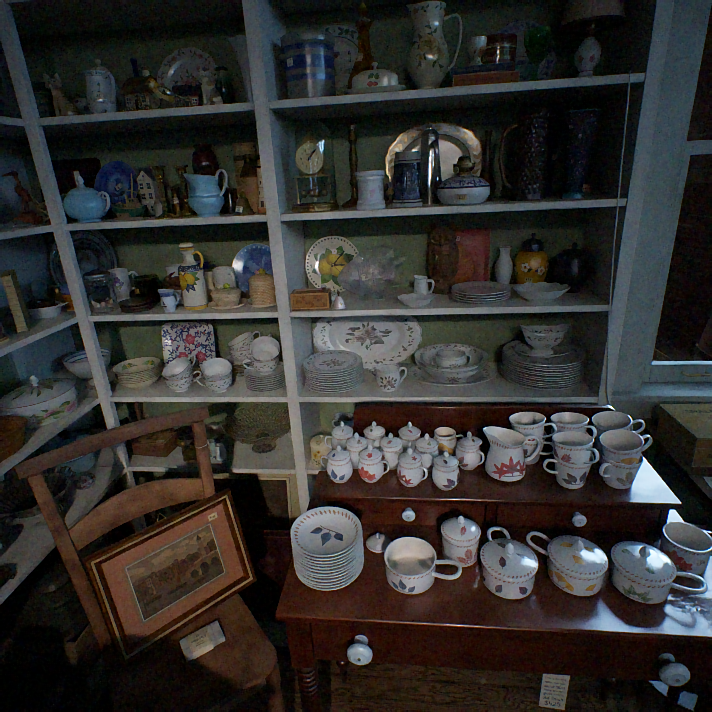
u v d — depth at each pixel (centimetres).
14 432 125.5
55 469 153.3
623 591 88.4
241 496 201.0
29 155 161.6
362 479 111.9
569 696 143.9
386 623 86.6
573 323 162.0
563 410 116.1
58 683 139.6
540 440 110.3
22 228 130.8
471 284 147.6
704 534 94.3
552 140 143.4
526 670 89.6
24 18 130.9
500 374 160.4
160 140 155.4
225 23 141.3
